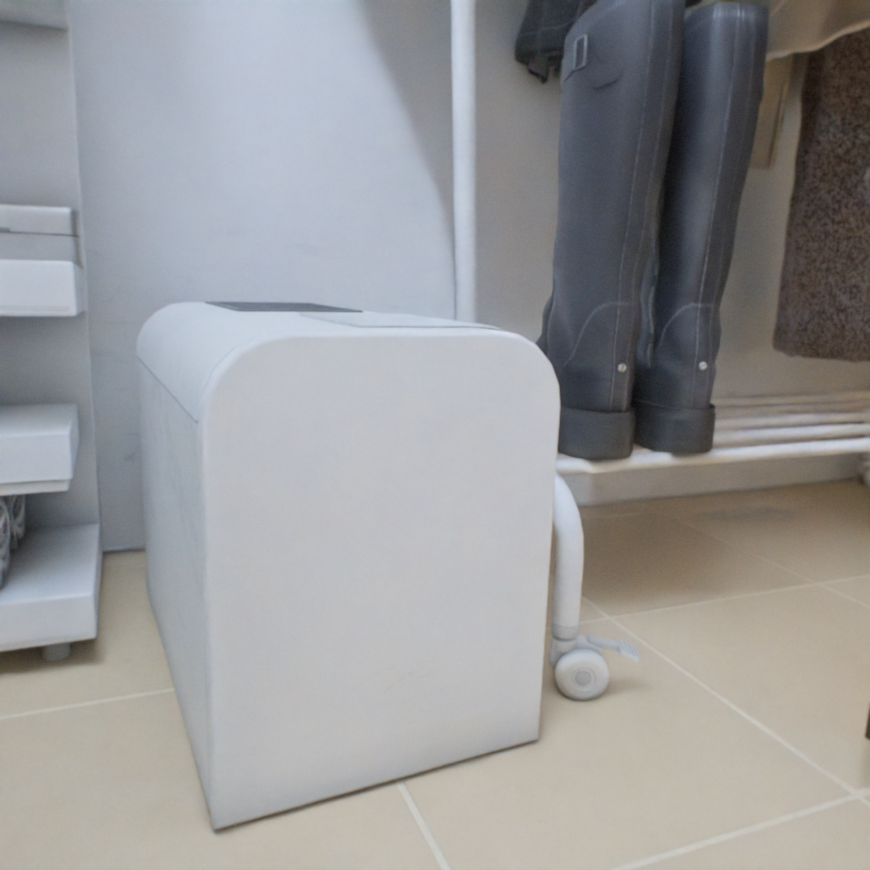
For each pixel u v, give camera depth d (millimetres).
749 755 642
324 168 1059
